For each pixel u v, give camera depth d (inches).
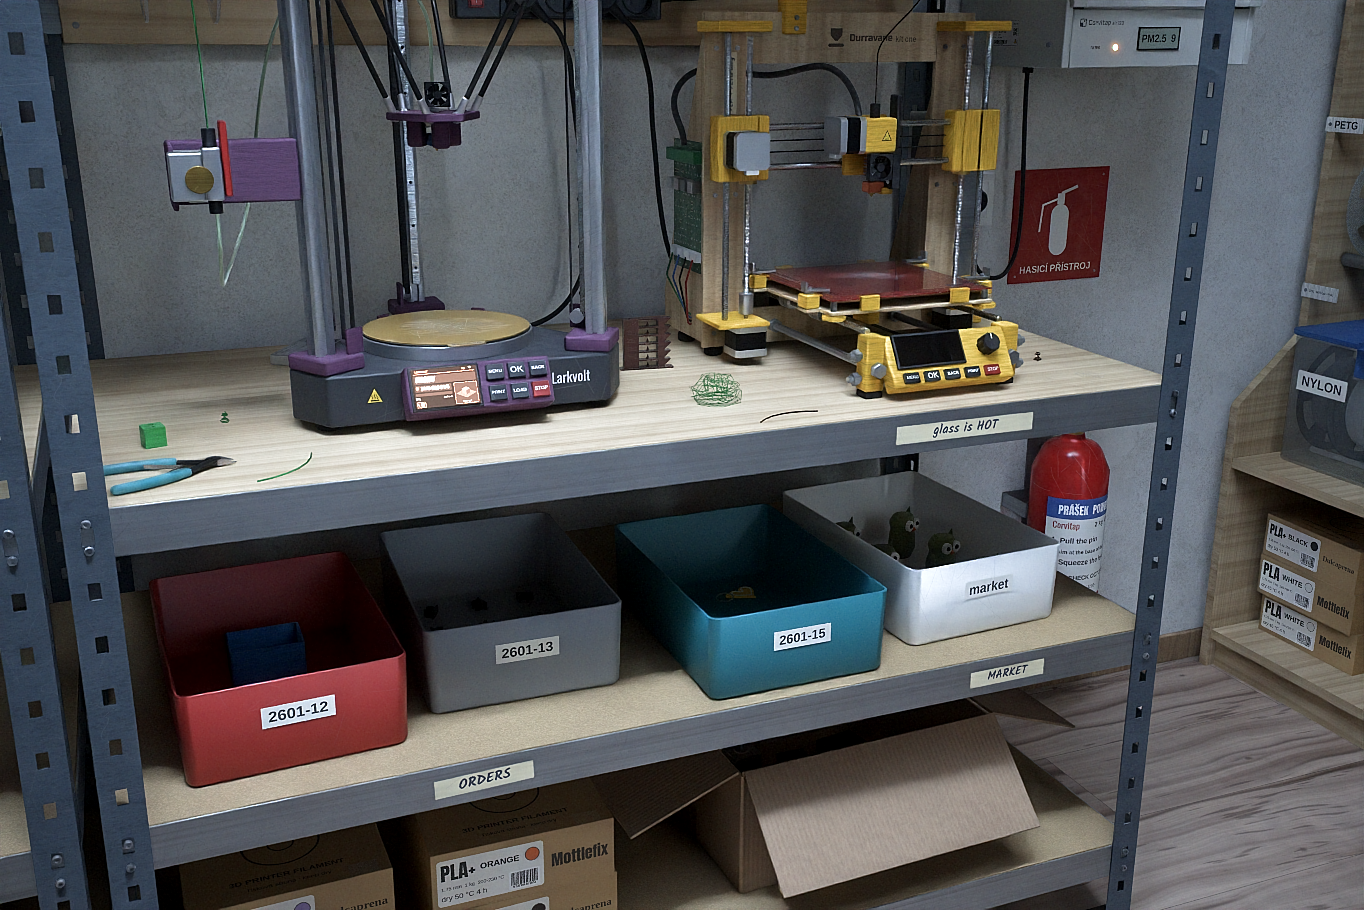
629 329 63.59
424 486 49.60
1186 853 76.99
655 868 66.65
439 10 67.09
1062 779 84.41
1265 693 95.42
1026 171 84.08
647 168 74.75
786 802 62.49
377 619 57.99
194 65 64.77
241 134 66.38
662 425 55.11
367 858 57.50
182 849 49.93
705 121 63.32
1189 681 97.19
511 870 59.03
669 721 56.59
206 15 63.25
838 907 63.76
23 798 47.12
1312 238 92.79
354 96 67.88
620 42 70.97
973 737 67.08
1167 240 89.89
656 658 62.17
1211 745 88.56
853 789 63.80
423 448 52.01
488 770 53.87
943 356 59.11
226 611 62.72
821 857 61.69
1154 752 87.64
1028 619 65.92
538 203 72.95
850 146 62.09
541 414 56.66
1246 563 98.26
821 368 64.49
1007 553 64.10
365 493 48.83
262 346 69.52
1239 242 92.26
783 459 55.15
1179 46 74.07
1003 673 62.84
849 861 62.00
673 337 70.99
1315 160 92.78
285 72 50.34
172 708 54.68
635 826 61.83
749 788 62.29
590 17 53.88
